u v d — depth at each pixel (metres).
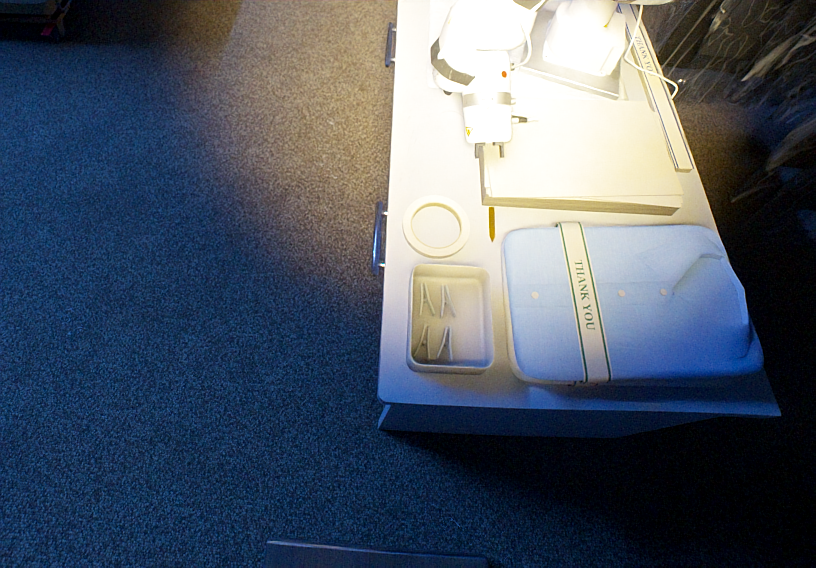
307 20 1.835
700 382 0.654
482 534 0.953
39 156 1.449
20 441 1.012
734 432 1.073
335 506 0.975
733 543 0.955
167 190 1.403
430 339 0.693
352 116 1.583
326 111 1.591
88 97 1.590
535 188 0.802
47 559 0.902
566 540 0.949
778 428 1.080
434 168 0.867
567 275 0.708
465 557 0.870
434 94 0.964
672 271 0.692
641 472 1.023
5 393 1.066
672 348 0.638
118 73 1.656
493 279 0.753
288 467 1.015
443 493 0.995
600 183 0.812
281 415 1.077
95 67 1.669
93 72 1.655
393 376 0.665
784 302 1.259
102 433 1.031
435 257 0.765
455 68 0.770
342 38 1.786
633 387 0.661
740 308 0.665
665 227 0.747
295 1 1.896
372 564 0.860
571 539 0.951
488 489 1.001
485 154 0.839
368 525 0.957
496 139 0.800
